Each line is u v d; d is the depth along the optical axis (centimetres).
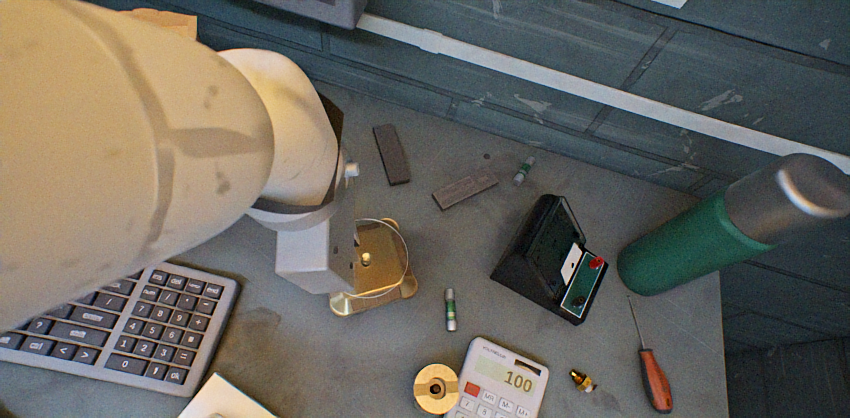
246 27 62.7
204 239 14.6
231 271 53.9
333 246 31.5
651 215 66.3
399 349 52.8
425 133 67.0
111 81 9.4
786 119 52.8
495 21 51.1
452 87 62.4
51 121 7.8
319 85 68.1
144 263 12.1
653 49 49.0
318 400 49.1
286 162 21.4
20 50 7.7
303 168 22.7
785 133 54.6
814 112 51.1
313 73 67.6
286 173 21.9
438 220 61.0
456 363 53.0
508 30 51.7
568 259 54.9
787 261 78.9
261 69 20.9
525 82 58.0
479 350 52.2
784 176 38.5
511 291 58.0
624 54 50.5
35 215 7.5
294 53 64.7
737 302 98.2
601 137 63.3
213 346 48.8
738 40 45.8
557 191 65.8
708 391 55.9
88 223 8.7
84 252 8.9
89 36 9.6
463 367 51.5
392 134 64.8
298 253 30.1
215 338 49.0
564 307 56.0
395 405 50.0
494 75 58.4
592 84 54.9
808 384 103.8
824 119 51.6
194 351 48.0
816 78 47.5
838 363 99.1
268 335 51.3
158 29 12.8
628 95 54.9
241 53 21.4
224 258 54.5
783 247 75.5
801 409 103.8
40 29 8.5
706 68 49.4
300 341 51.6
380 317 54.1
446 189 62.1
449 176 64.3
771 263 80.8
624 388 54.5
